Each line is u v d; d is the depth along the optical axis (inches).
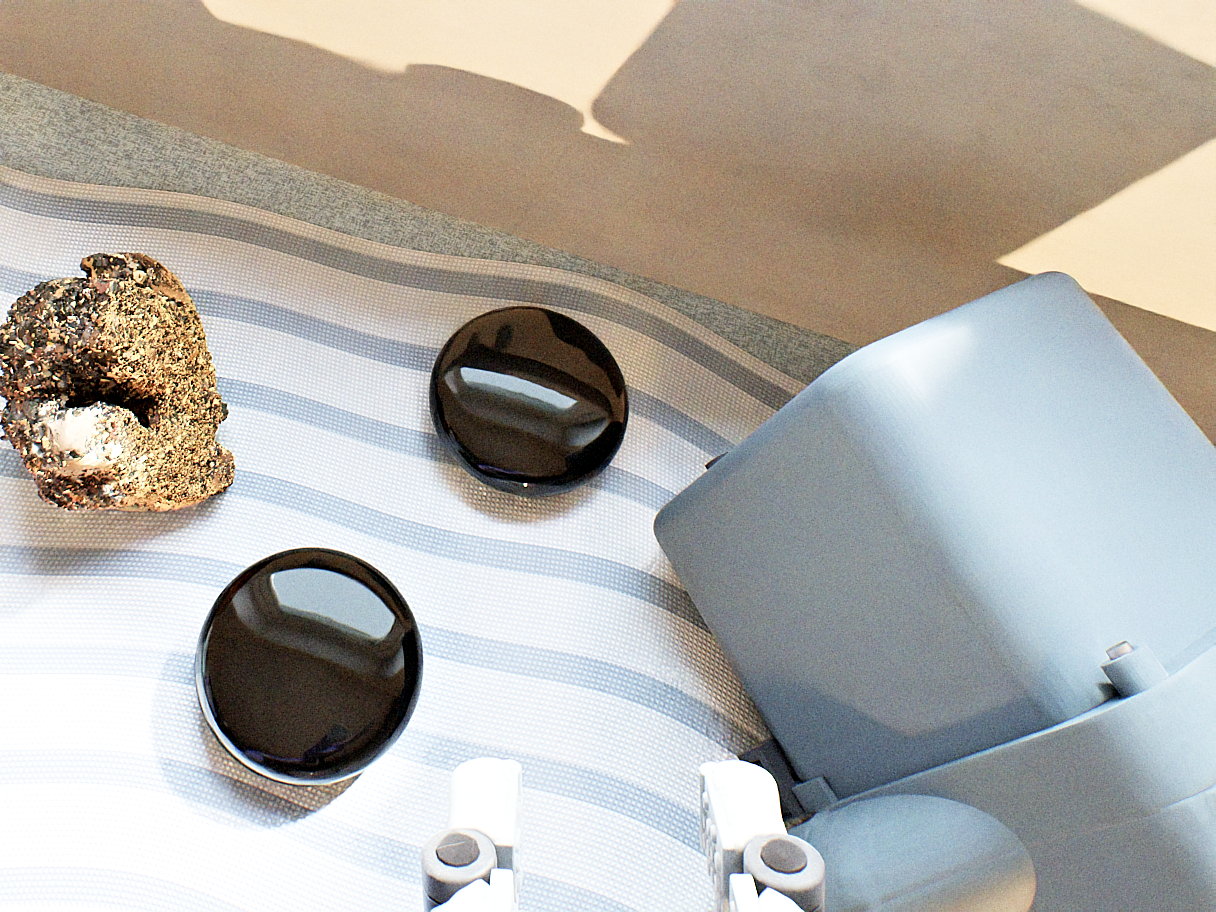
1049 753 10.35
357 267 17.31
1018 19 14.88
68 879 13.25
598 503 15.96
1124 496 11.44
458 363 15.89
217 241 17.30
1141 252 17.72
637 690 14.83
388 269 17.35
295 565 14.41
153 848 13.48
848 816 12.26
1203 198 16.44
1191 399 20.39
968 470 11.13
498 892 8.02
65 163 17.76
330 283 17.15
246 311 16.83
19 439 14.27
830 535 12.17
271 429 16.02
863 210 18.85
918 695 11.66
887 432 11.42
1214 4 13.86
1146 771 9.70
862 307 21.07
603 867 13.82
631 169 19.78
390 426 16.19
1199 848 9.45
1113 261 18.07
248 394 16.23
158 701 14.23
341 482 15.73
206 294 16.89
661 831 14.07
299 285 17.09
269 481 15.65
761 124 17.91
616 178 20.11
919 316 20.78
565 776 14.26
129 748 13.95
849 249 19.80
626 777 14.32
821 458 12.04
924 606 11.35
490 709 14.55
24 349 14.14
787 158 18.37
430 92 19.70
